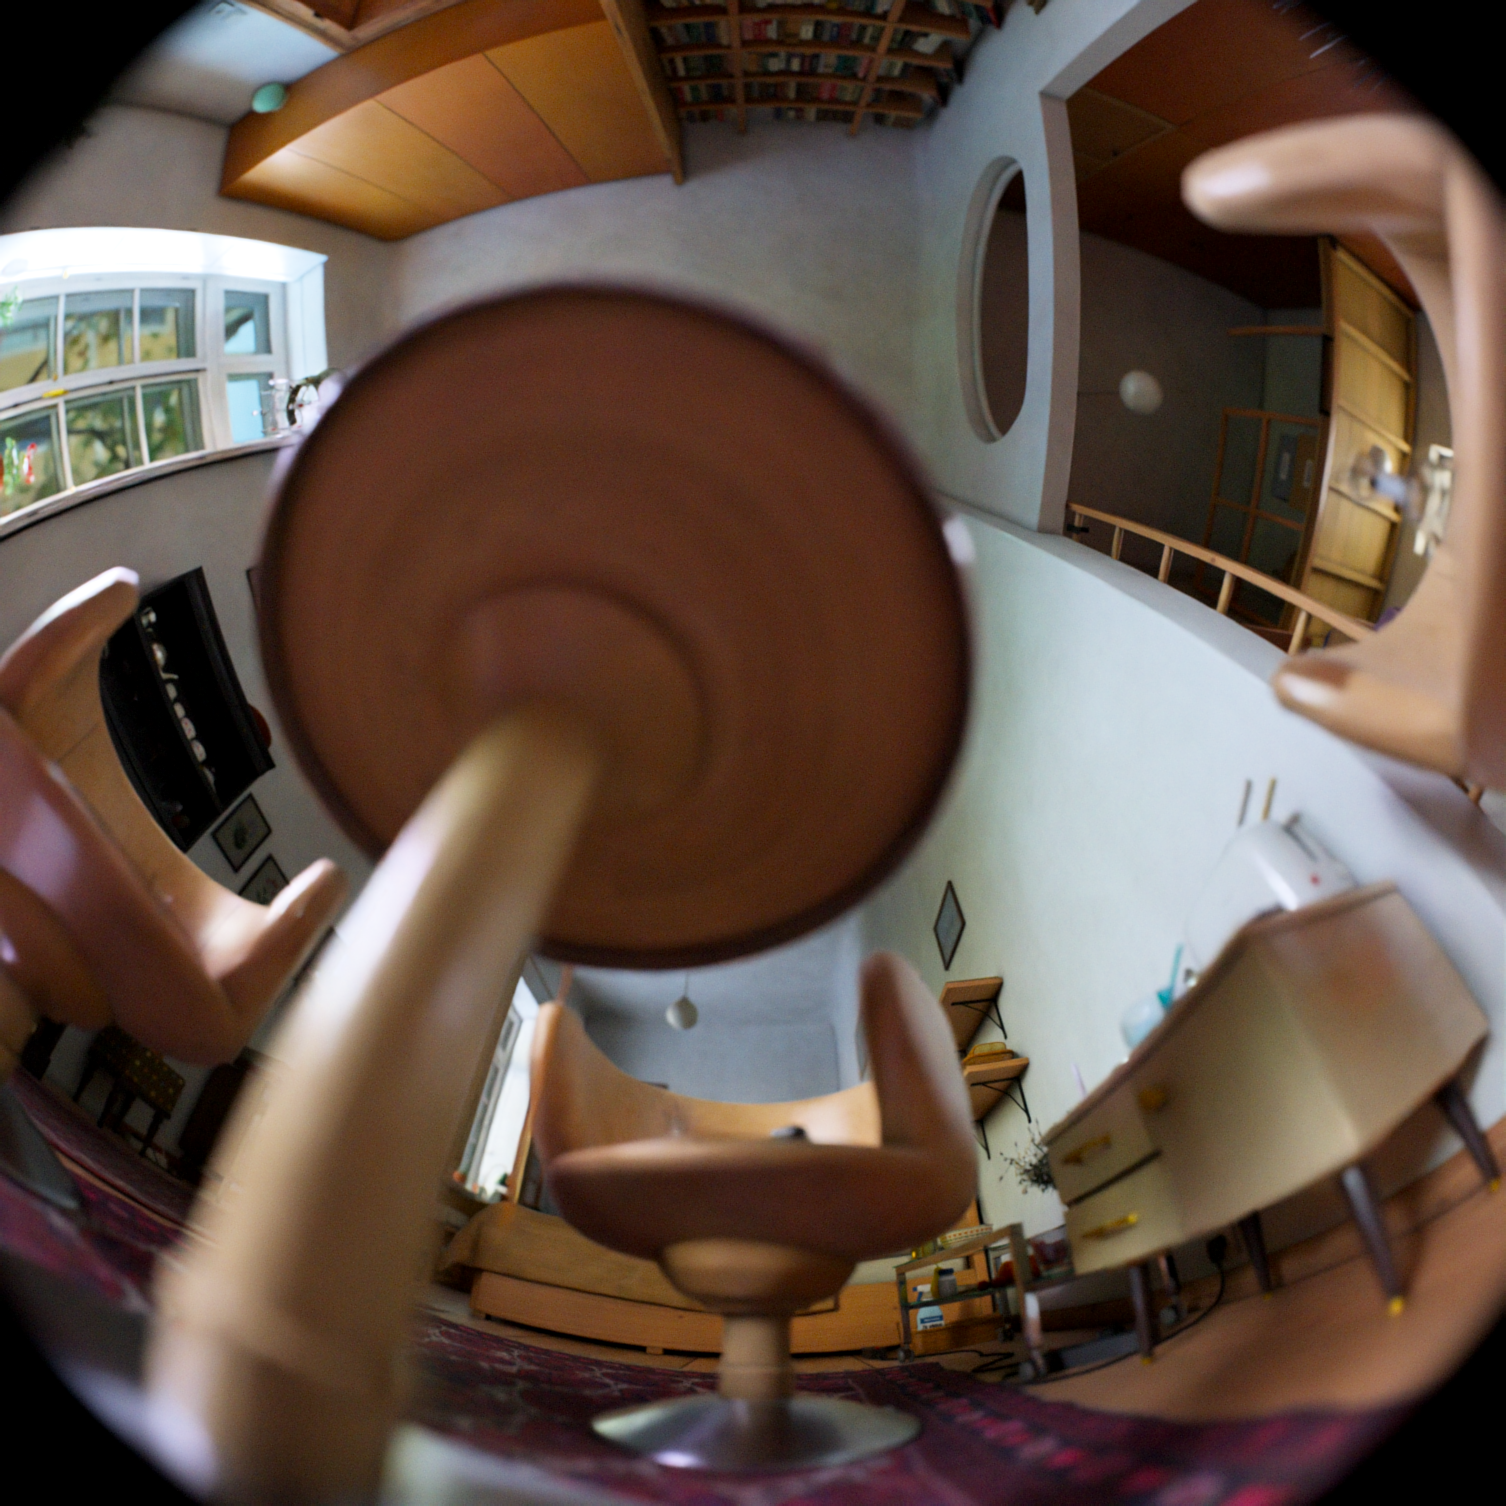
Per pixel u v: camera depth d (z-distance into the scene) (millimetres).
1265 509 2736
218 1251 71
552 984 5624
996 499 2126
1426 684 278
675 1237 529
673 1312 1283
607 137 1512
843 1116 929
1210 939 609
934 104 1497
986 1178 1614
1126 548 3243
